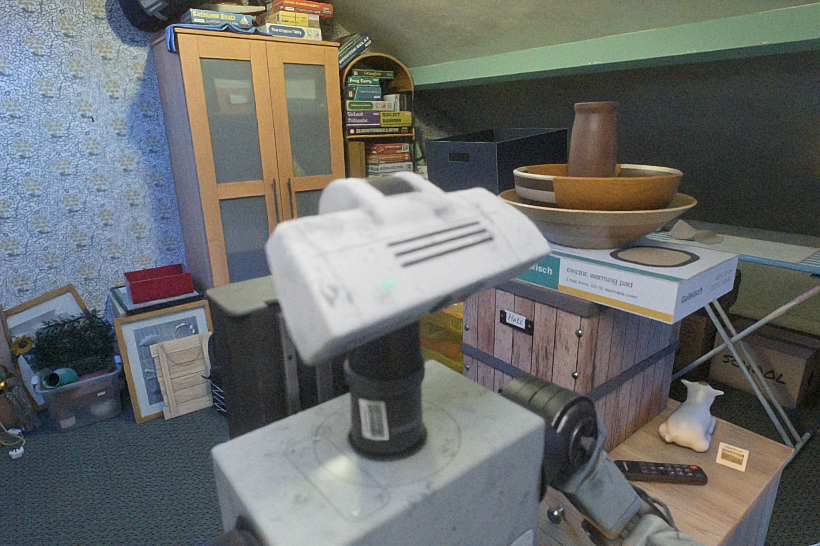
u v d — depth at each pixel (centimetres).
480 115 349.8
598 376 94.5
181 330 247.3
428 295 28.7
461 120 372.4
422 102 364.0
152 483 197.2
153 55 251.3
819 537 165.9
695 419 104.8
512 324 101.5
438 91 341.7
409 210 32.4
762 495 101.4
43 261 242.9
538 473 44.9
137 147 257.0
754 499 92.2
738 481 96.6
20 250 236.4
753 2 170.1
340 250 27.3
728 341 217.4
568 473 50.3
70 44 230.8
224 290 48.1
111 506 185.6
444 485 36.4
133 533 173.0
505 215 38.2
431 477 36.7
